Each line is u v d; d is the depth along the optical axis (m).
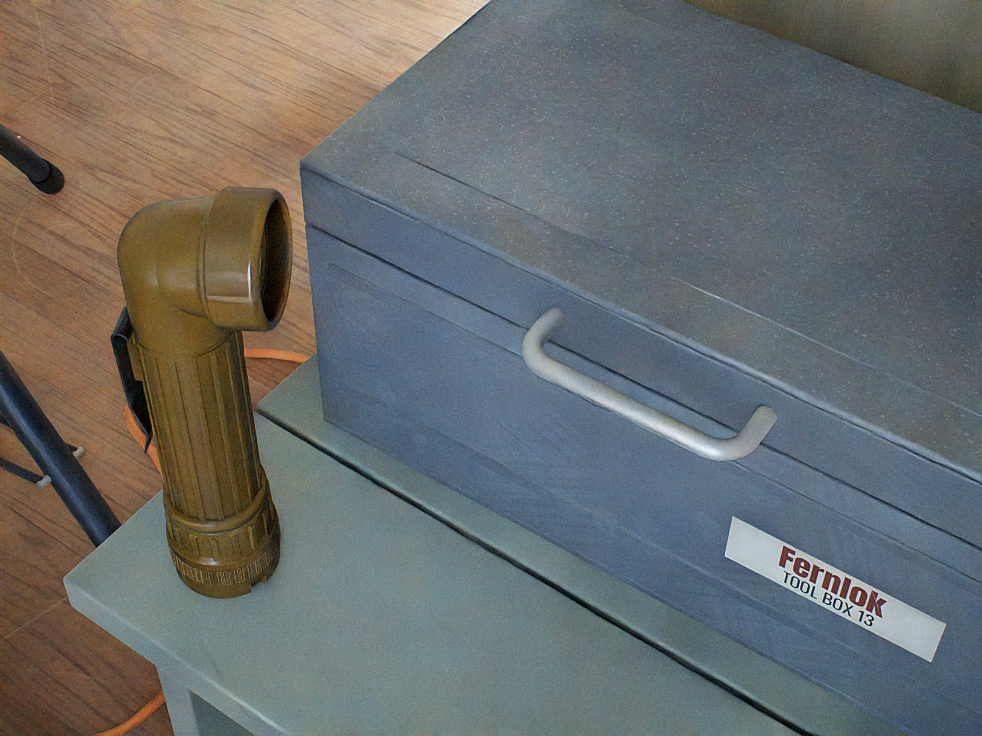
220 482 0.630
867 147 0.644
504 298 0.614
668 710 0.647
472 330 0.639
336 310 0.687
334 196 0.637
